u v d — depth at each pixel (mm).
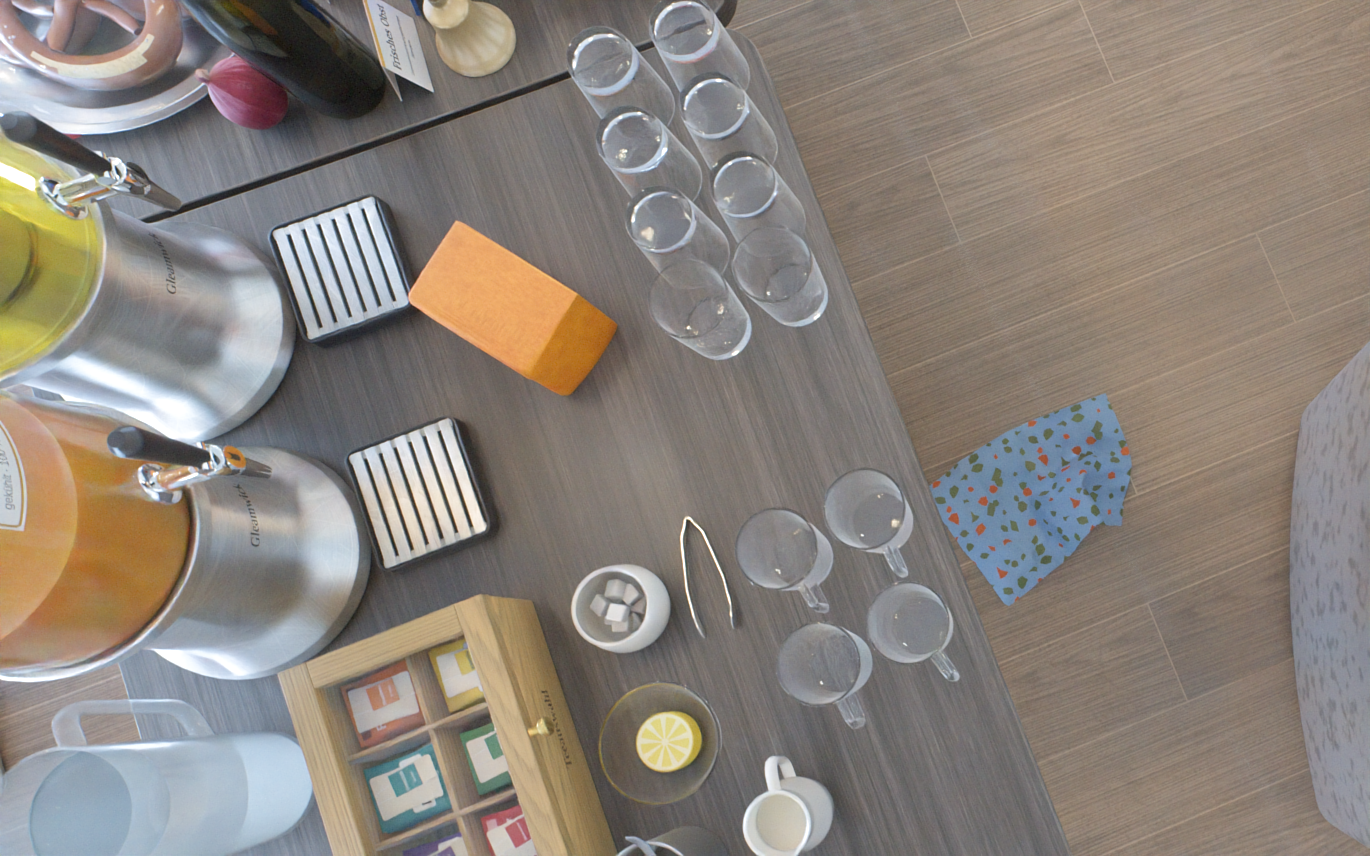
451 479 968
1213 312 1789
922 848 950
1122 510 1745
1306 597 1574
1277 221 1809
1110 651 1719
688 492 988
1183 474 1755
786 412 998
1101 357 1778
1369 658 1258
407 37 1027
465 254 929
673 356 1004
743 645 971
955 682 968
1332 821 1588
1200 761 1698
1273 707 1709
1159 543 1740
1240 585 1733
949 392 1769
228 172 1024
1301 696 1645
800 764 959
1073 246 1802
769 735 962
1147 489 1751
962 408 1766
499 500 987
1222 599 1730
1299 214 1811
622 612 924
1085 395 1770
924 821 953
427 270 927
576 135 1031
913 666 970
